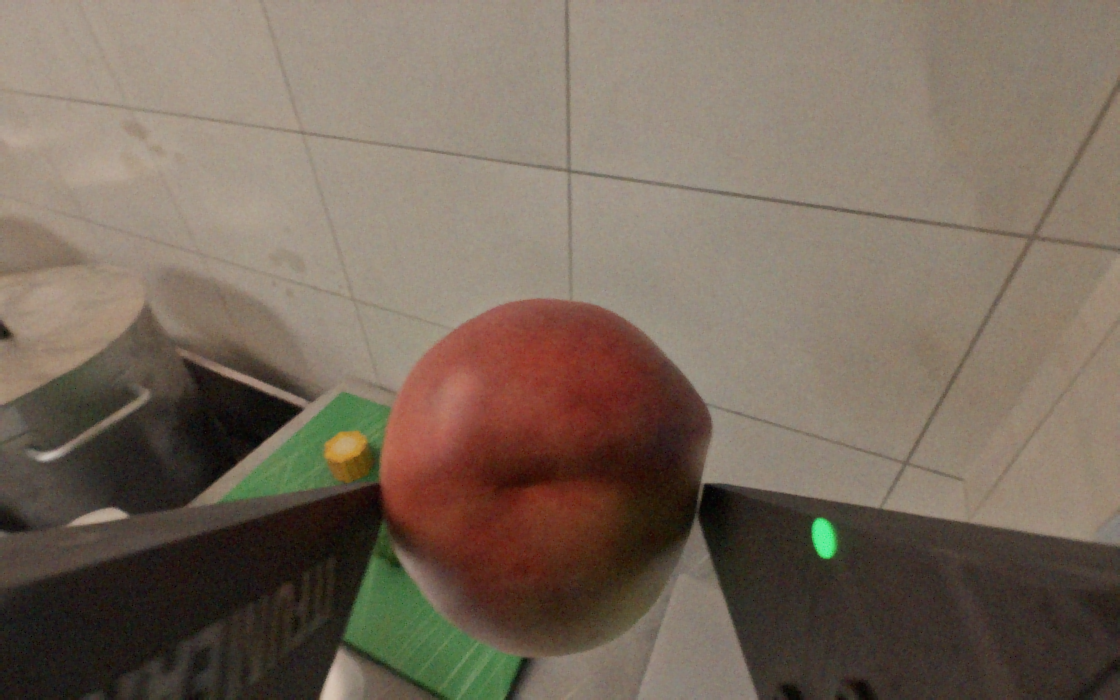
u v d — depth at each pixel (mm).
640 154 391
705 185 382
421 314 616
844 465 461
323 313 712
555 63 382
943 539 58
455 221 511
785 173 353
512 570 99
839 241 361
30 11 637
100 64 632
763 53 321
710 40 330
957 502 418
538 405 102
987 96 285
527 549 99
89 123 716
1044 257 313
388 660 445
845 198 345
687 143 371
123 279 715
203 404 792
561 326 112
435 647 451
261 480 600
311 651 89
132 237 847
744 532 101
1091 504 260
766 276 398
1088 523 259
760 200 370
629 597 107
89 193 831
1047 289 322
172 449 702
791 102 329
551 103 400
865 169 330
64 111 729
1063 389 314
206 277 807
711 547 121
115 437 627
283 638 79
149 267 880
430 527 103
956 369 372
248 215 665
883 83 303
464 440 102
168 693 55
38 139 809
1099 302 303
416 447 106
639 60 355
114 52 607
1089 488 265
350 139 515
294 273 690
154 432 674
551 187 441
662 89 359
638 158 393
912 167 319
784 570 85
